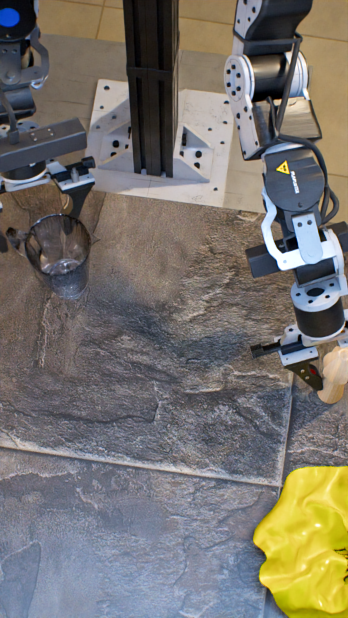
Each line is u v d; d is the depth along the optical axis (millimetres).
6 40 1505
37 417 1637
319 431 1633
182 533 1588
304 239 1444
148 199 1740
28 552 1580
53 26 2676
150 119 1858
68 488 1607
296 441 1628
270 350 1554
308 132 1478
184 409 1642
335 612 1515
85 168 1604
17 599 1560
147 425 1635
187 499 1603
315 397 1648
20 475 1612
